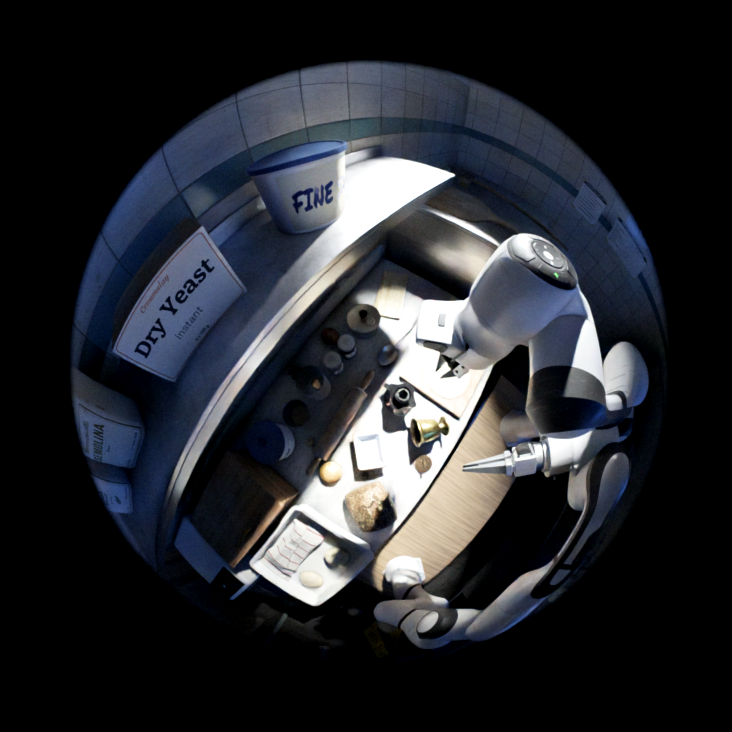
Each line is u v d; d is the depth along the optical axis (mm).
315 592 435
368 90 165
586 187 303
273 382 730
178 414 182
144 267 119
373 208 296
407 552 646
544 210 752
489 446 798
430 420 620
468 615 127
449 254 717
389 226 318
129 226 79
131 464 132
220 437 577
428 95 236
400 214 319
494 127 432
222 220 256
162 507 132
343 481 618
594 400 98
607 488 86
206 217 224
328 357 649
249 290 239
